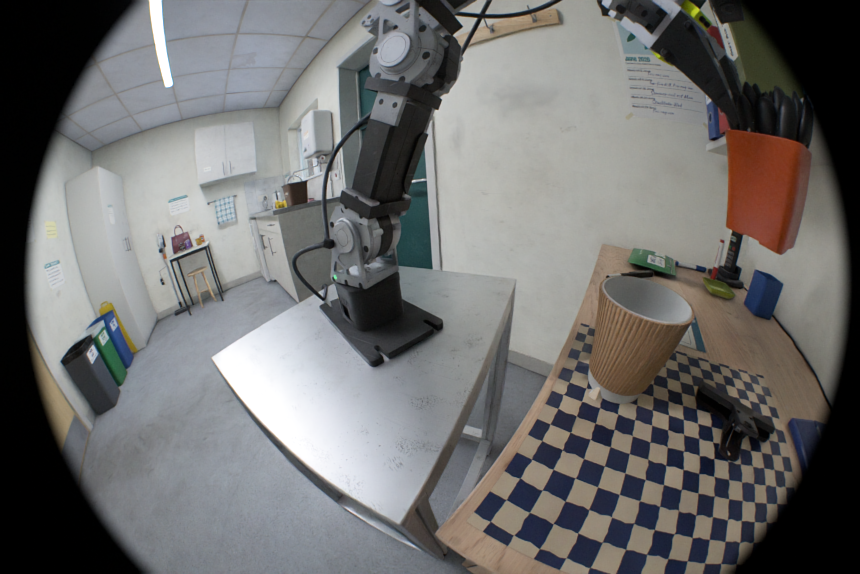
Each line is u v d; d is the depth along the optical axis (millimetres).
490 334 328
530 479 140
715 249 454
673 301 171
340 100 1478
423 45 156
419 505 142
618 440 150
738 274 333
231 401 940
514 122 812
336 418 205
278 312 1916
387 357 295
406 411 217
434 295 451
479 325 351
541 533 97
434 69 175
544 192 853
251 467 628
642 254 538
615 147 605
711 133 283
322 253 1799
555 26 506
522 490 133
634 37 351
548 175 815
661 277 456
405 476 152
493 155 932
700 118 342
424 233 1647
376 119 212
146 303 1466
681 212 518
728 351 186
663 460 112
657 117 454
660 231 595
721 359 180
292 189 1497
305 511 520
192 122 1542
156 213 1527
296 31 1009
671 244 578
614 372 179
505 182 947
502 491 135
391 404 225
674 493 81
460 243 1225
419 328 336
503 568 79
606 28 396
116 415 459
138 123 833
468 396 231
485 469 714
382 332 330
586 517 98
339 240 293
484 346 305
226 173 1999
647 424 153
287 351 304
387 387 247
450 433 191
